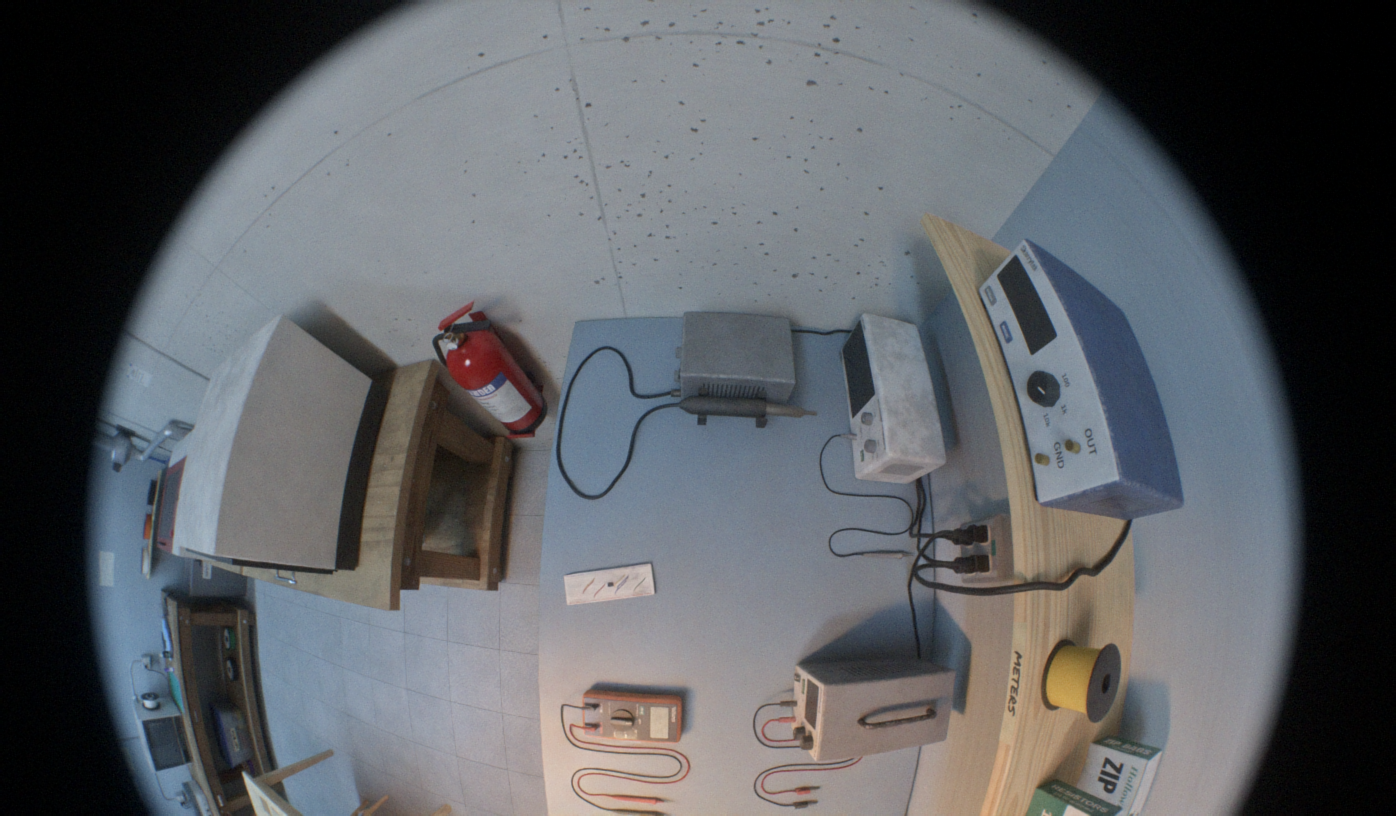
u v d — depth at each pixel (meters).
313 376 0.485
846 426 0.711
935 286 0.534
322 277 0.376
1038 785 0.190
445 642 1.473
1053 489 0.194
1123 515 0.195
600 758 0.625
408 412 0.777
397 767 1.369
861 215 0.417
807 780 0.621
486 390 0.751
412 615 1.485
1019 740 0.197
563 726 0.629
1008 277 0.194
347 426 0.638
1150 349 0.148
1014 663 0.218
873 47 0.111
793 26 0.109
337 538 0.642
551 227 0.467
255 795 0.588
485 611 1.495
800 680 0.602
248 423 0.328
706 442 0.703
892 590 0.670
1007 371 0.238
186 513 0.274
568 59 0.155
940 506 0.671
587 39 0.129
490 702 1.442
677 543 0.678
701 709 0.641
